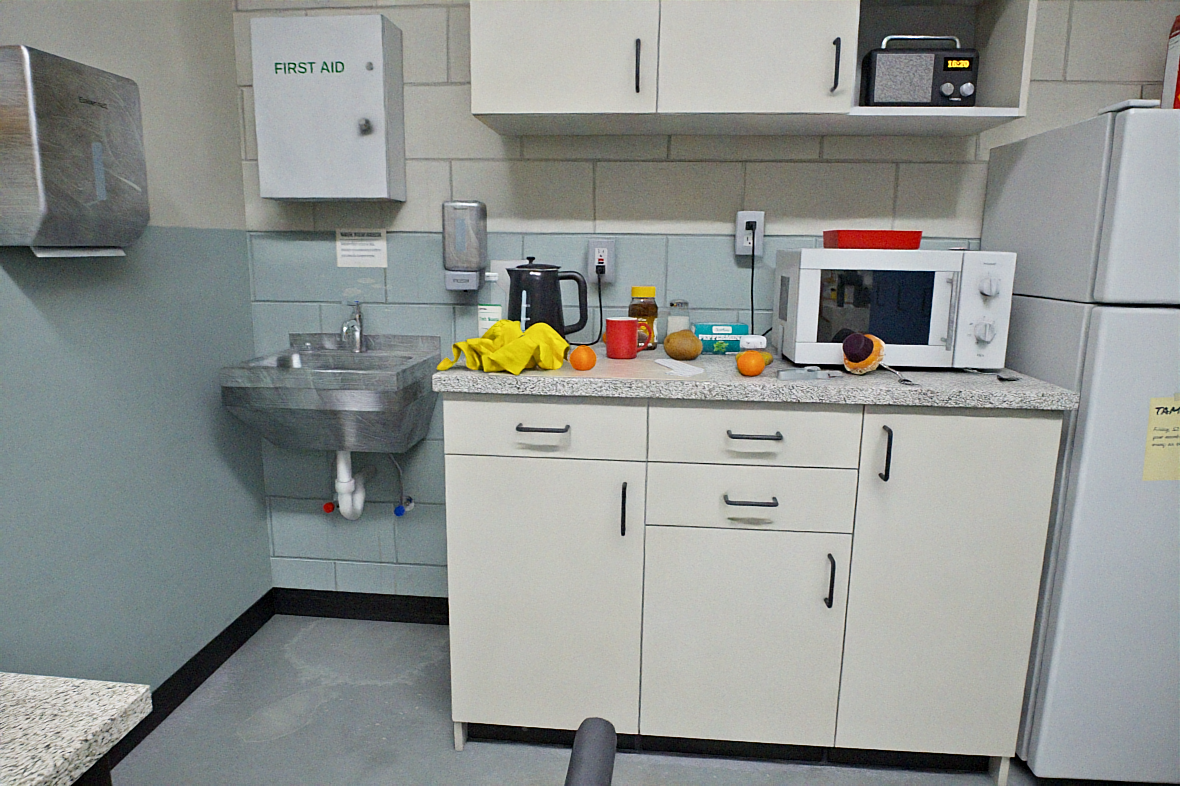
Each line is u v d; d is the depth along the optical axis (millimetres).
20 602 1393
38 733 644
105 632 1621
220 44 1984
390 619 2331
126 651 1689
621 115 1709
